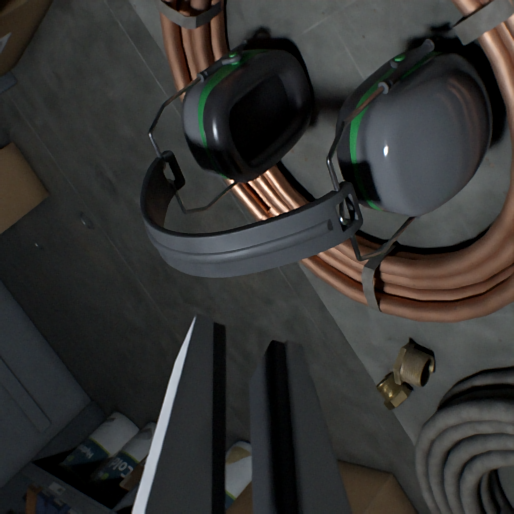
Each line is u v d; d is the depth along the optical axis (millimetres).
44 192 1929
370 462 1541
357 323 770
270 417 87
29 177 1908
